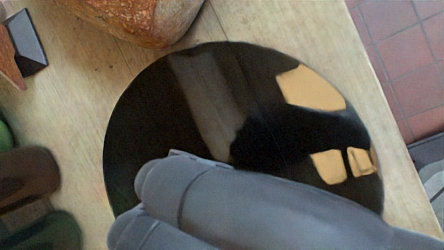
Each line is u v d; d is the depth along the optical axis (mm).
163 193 71
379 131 189
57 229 330
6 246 359
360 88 187
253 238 57
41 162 311
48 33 265
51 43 266
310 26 188
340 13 181
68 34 257
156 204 71
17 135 314
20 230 355
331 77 192
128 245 73
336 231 53
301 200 60
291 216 57
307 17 188
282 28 195
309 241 53
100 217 301
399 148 188
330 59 189
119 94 254
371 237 51
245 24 202
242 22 203
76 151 289
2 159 296
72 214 315
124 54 242
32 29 264
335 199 62
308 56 193
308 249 52
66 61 266
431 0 763
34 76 284
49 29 263
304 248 53
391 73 835
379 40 825
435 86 806
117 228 81
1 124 287
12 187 340
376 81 183
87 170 290
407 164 188
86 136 280
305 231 54
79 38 254
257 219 59
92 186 293
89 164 287
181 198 68
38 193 326
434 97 813
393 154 190
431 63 796
